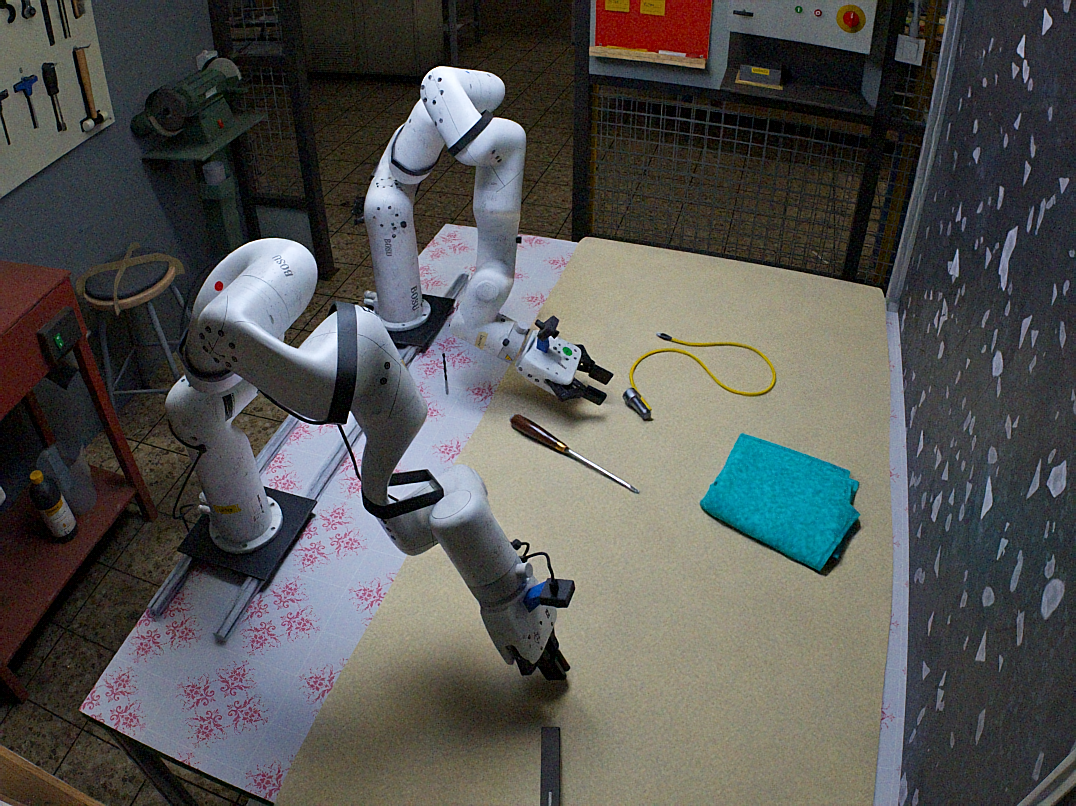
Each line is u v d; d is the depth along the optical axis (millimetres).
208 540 1293
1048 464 756
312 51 5364
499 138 1345
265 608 1226
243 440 1195
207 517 1331
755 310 1840
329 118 4925
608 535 1344
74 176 2337
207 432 1114
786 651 1168
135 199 2661
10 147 2016
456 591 1257
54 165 2236
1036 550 741
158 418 2776
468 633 1198
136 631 1178
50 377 2132
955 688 888
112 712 1064
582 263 1986
